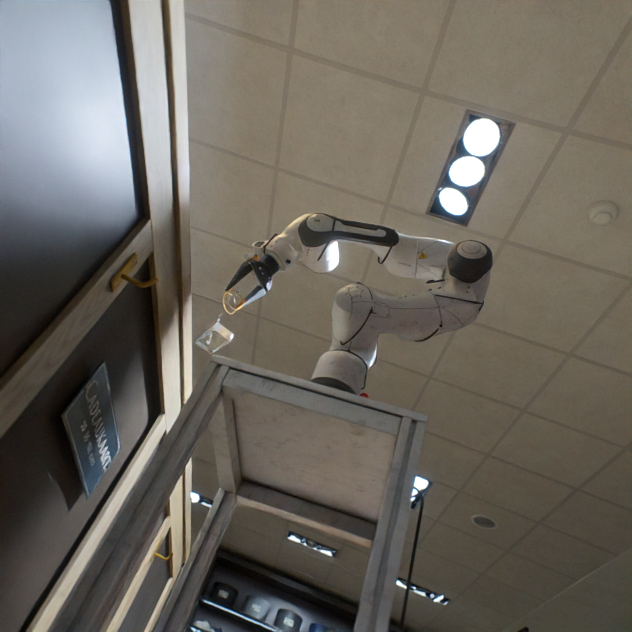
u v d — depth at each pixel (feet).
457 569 18.233
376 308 4.252
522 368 11.357
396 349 12.123
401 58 7.988
